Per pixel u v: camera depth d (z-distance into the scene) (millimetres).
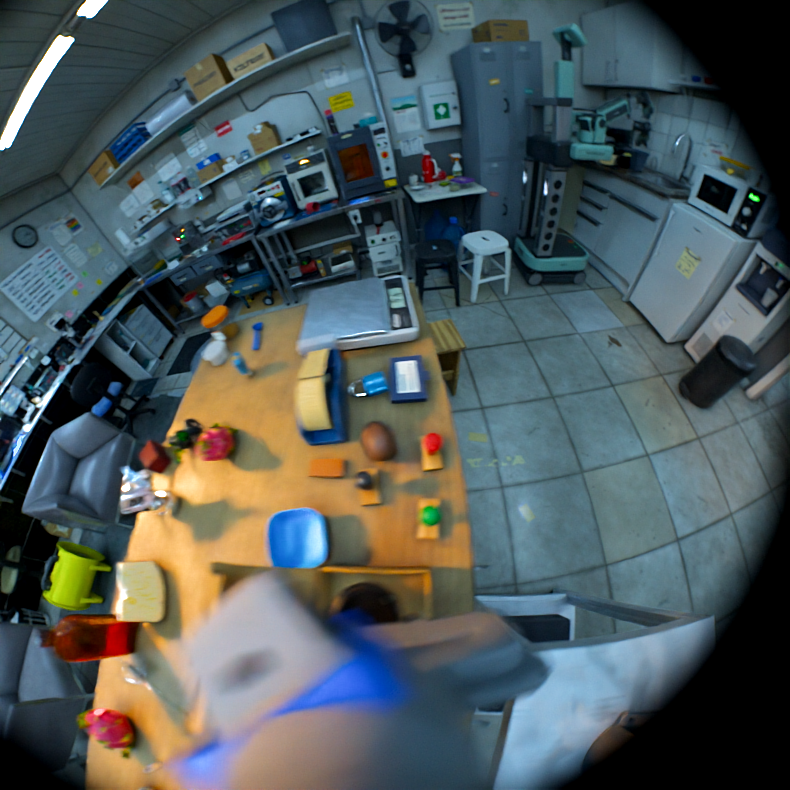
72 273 2140
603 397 932
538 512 802
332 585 307
